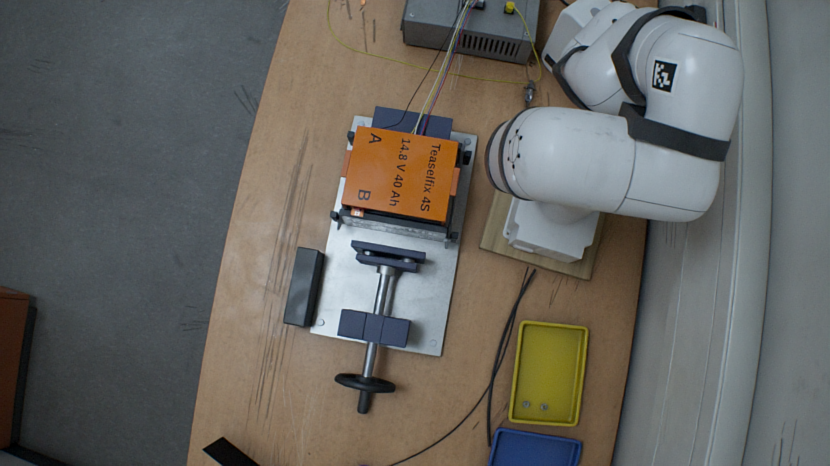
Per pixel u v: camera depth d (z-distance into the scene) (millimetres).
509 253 845
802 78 484
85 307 1678
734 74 344
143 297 1686
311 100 898
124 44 1833
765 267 510
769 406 461
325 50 913
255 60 1817
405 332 744
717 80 344
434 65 909
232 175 1751
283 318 782
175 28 1841
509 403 817
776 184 519
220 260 1707
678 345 601
